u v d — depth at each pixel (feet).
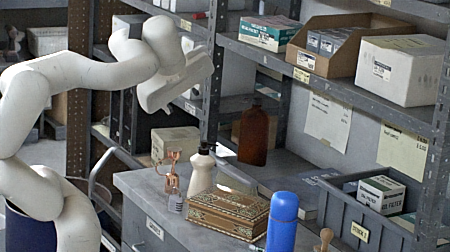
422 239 5.853
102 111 10.983
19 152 16.125
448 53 5.450
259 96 8.946
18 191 5.671
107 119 10.761
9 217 9.758
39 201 5.745
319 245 6.586
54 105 17.112
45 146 16.538
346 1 7.752
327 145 8.236
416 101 6.044
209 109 8.178
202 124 8.316
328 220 6.934
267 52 7.310
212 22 7.928
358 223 6.588
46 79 5.454
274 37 7.312
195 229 6.811
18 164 5.680
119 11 10.636
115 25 9.966
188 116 10.150
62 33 17.302
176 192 7.449
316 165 8.432
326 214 6.949
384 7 7.331
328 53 6.867
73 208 6.004
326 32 7.001
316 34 6.958
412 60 5.901
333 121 8.109
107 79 5.725
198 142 9.351
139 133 9.857
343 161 8.059
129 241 7.764
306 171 8.236
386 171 7.313
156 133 9.404
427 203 5.771
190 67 6.372
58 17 18.456
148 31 5.951
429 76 6.022
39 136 16.940
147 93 6.245
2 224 11.279
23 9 17.965
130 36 5.930
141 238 7.529
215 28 7.903
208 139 8.293
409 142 7.251
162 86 6.257
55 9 18.356
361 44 6.392
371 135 7.670
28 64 5.631
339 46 6.727
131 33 5.953
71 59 5.706
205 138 8.297
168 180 7.406
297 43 7.051
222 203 6.798
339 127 8.042
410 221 6.745
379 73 6.227
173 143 9.229
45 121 17.957
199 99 8.648
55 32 18.534
